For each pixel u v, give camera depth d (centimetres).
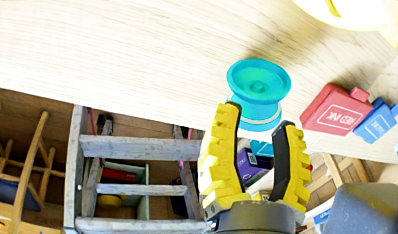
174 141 67.0
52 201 149.9
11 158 150.5
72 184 55.1
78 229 54.8
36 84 19.8
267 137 31.0
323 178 108.5
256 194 124.5
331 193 102.4
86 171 144.6
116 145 64.2
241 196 12.5
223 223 11.6
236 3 16.9
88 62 19.1
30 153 99.0
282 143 17.0
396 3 6.7
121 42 18.3
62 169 167.5
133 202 170.4
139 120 135.2
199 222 60.2
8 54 16.5
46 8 14.5
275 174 16.4
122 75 20.8
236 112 16.8
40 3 14.1
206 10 17.1
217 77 22.4
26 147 142.0
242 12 17.5
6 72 17.9
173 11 16.9
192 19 17.6
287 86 18.2
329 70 23.0
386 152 44.0
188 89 23.1
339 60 22.0
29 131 130.1
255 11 17.5
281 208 11.3
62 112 122.1
